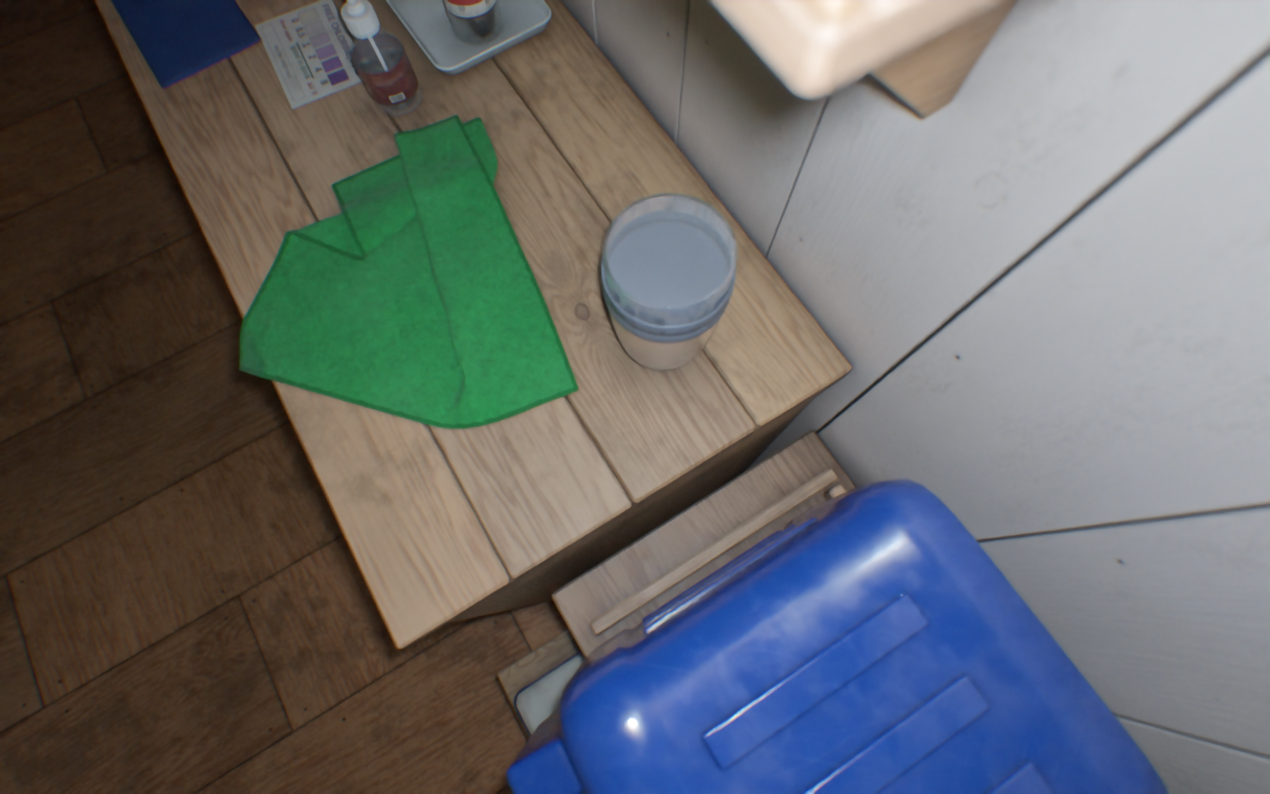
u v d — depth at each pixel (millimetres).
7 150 1658
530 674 914
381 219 612
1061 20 263
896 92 285
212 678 1238
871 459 652
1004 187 332
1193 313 279
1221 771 427
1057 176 302
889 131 383
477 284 595
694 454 550
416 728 1204
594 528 534
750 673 393
